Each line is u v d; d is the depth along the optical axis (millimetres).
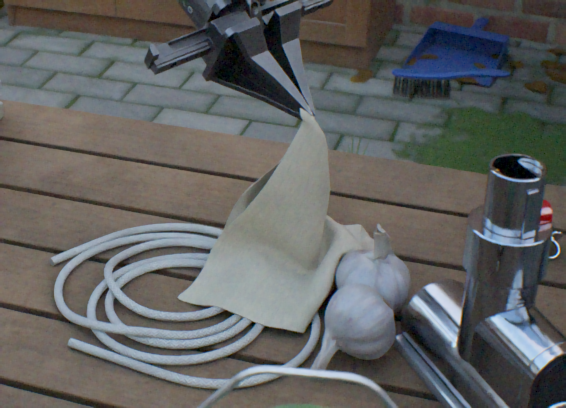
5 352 874
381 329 808
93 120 1205
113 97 2995
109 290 928
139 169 1110
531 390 703
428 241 978
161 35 3276
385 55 3154
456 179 1068
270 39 886
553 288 909
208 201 1053
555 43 3194
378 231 863
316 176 880
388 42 3233
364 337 810
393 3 3292
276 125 2819
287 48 874
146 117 2887
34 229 1025
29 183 1096
